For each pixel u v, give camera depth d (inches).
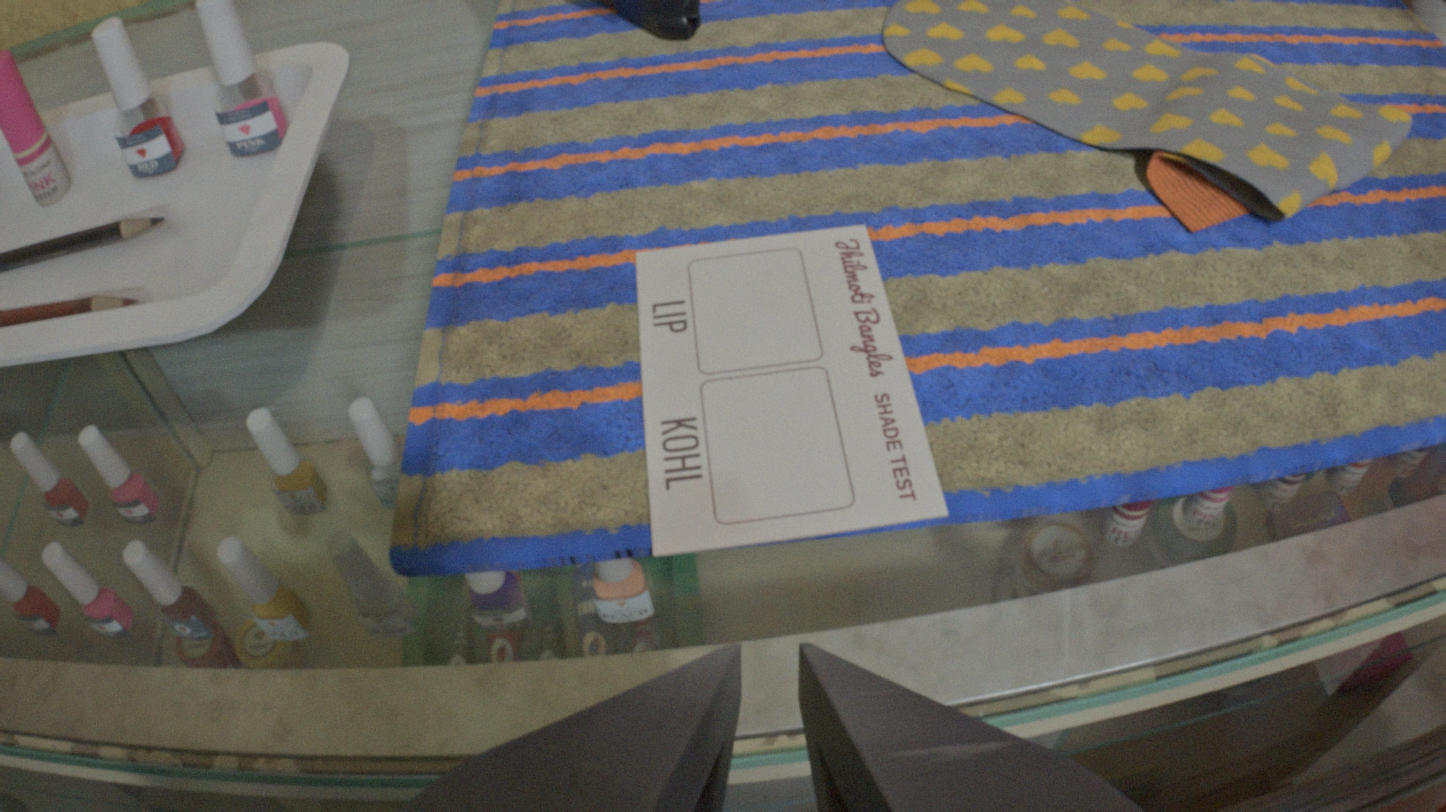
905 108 13.90
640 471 9.74
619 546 9.14
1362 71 14.80
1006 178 12.76
